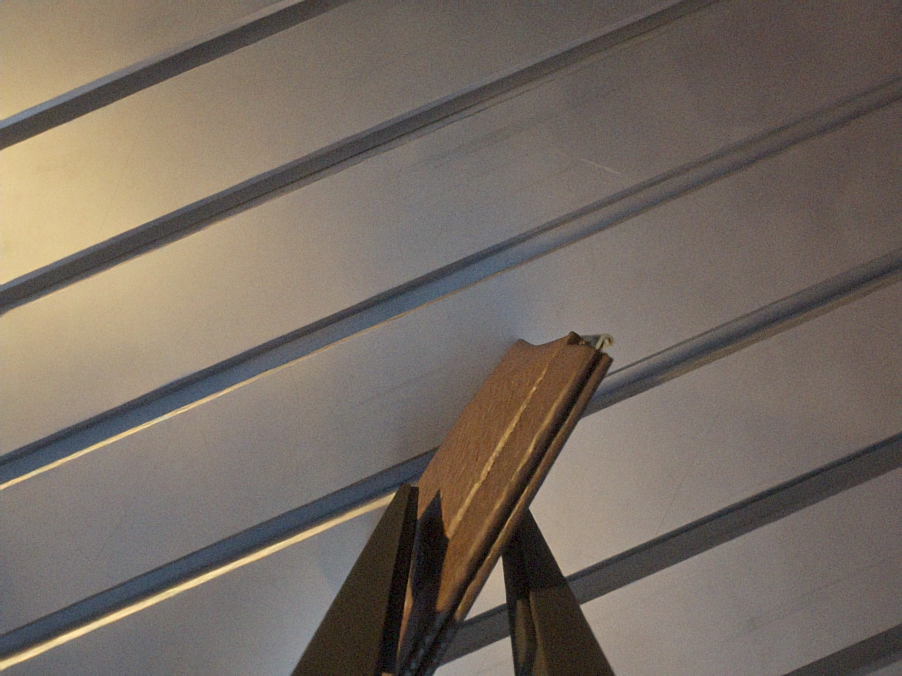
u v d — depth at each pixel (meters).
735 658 0.134
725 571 0.135
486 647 0.135
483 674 0.135
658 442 0.137
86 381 0.141
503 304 0.140
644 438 0.137
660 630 0.134
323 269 0.142
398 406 0.139
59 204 0.144
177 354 0.141
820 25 0.143
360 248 0.142
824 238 0.140
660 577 0.135
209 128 0.145
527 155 0.143
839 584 0.134
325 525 0.139
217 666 0.136
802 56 0.143
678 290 0.140
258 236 0.143
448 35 0.145
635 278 0.140
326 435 0.139
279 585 0.137
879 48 0.143
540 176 0.142
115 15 0.148
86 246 0.144
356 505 0.144
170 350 0.141
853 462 0.145
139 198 0.144
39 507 0.139
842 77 0.142
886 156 0.141
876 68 0.142
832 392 0.137
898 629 0.140
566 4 0.145
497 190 0.142
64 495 0.139
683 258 0.140
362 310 0.151
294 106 0.145
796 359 0.138
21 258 0.144
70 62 0.147
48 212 0.144
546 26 0.145
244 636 0.136
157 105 0.146
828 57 0.143
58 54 0.147
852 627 0.133
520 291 0.140
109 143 0.145
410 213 0.142
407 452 0.138
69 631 0.141
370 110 0.144
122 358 0.141
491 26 0.145
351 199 0.143
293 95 0.145
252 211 0.143
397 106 0.144
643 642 0.134
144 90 0.146
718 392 0.138
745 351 0.138
